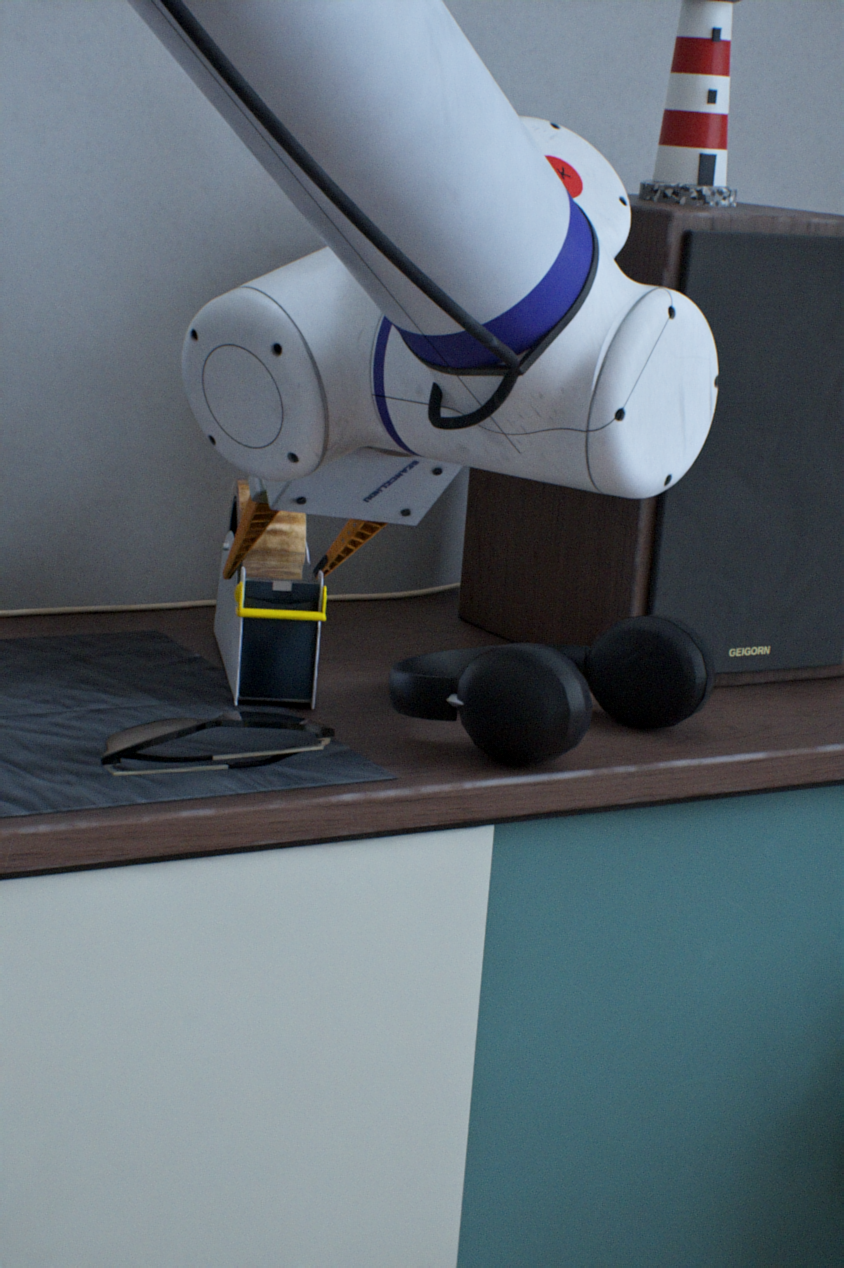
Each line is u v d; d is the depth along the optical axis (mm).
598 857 1386
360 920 1285
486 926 1355
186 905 1224
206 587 1712
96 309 1612
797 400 1507
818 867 1483
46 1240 1232
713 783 1378
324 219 898
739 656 1537
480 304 933
